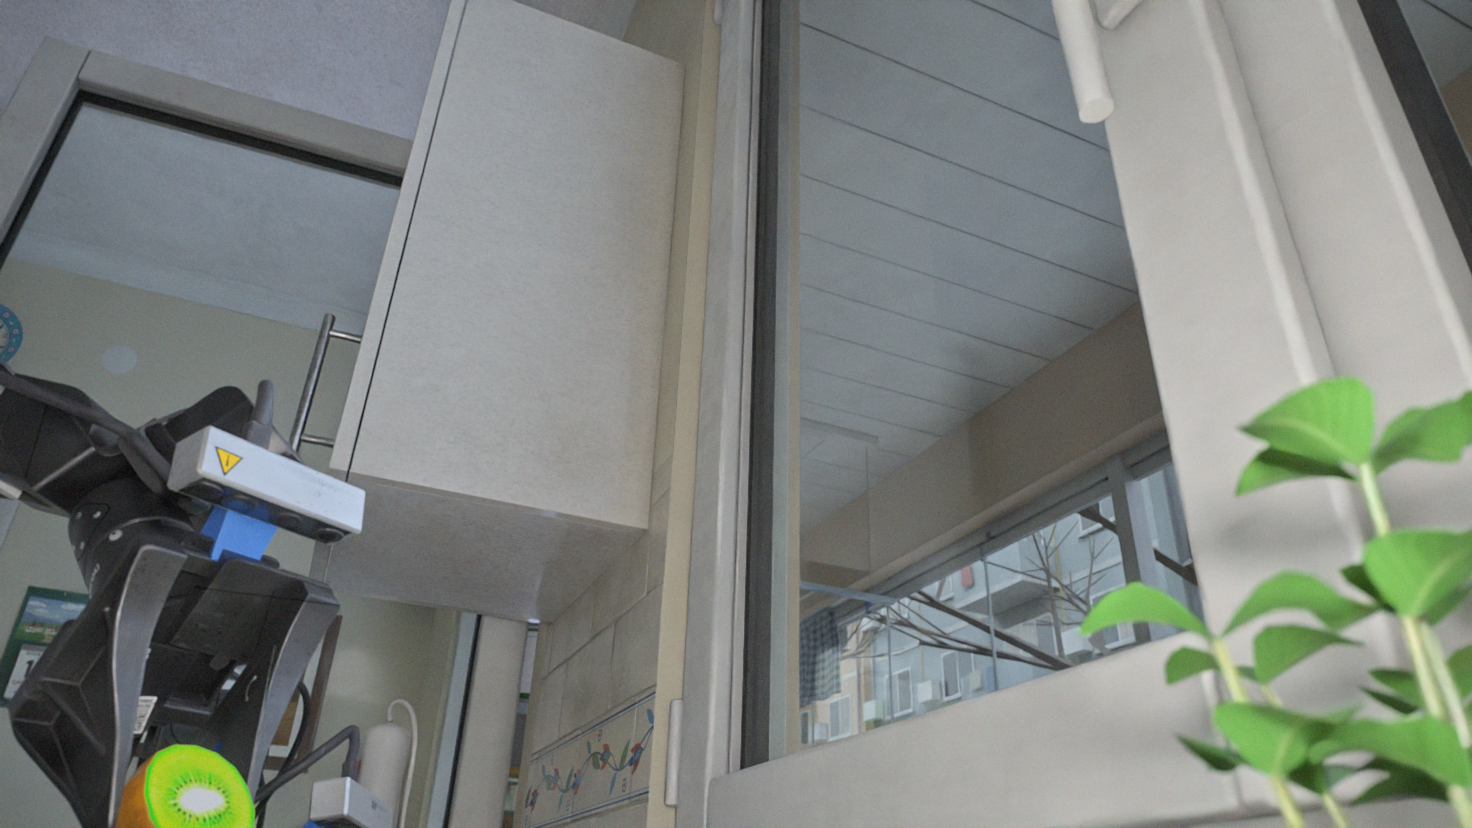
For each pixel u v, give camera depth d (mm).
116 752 391
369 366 996
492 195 1151
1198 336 410
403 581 1233
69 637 413
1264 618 351
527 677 2546
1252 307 387
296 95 2254
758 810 684
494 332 1073
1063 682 438
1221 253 409
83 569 488
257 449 456
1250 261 393
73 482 511
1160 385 425
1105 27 507
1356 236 375
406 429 982
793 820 635
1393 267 358
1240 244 400
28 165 1491
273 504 457
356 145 1739
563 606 1305
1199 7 457
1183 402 410
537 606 1308
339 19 2060
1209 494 386
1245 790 342
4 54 2164
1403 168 369
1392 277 358
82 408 507
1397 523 336
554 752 1205
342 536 490
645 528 1048
